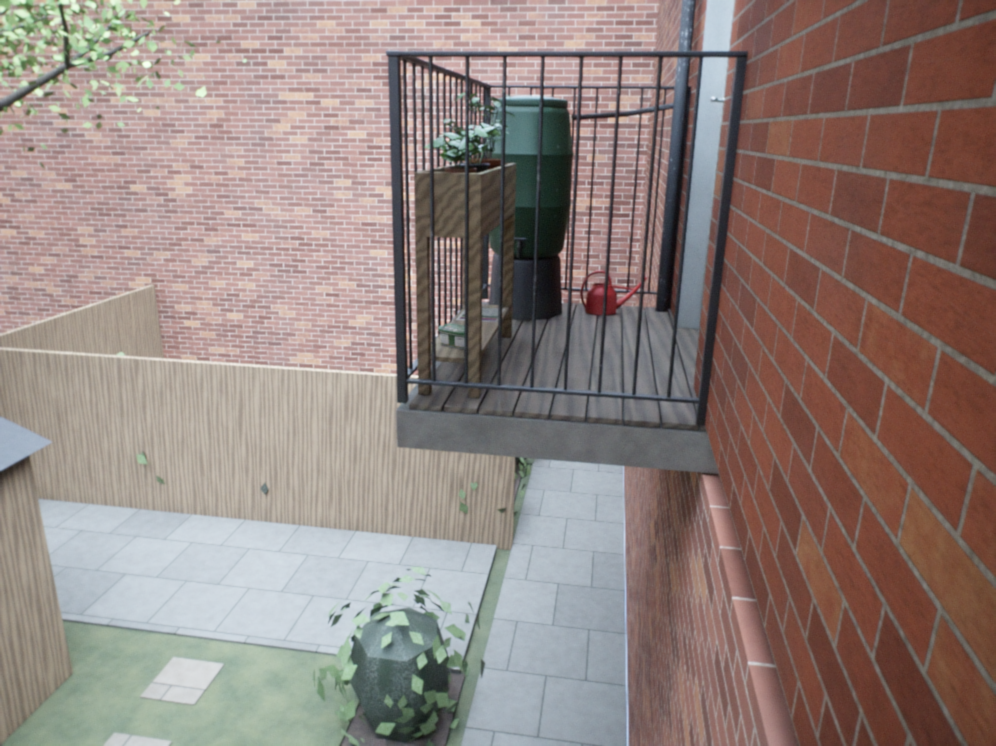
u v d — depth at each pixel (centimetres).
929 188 76.8
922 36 81.1
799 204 130.0
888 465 82.8
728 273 202.3
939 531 69.6
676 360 293.7
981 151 66.3
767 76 166.1
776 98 155.0
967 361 66.4
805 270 123.2
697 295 337.2
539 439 238.3
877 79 94.5
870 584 85.8
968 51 70.1
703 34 306.8
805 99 130.6
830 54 116.7
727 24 301.4
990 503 61.0
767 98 164.4
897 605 77.9
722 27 302.0
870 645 84.6
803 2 136.8
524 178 329.2
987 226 64.4
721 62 306.1
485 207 235.9
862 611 87.7
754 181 173.4
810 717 104.8
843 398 99.6
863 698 85.6
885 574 81.6
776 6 161.2
